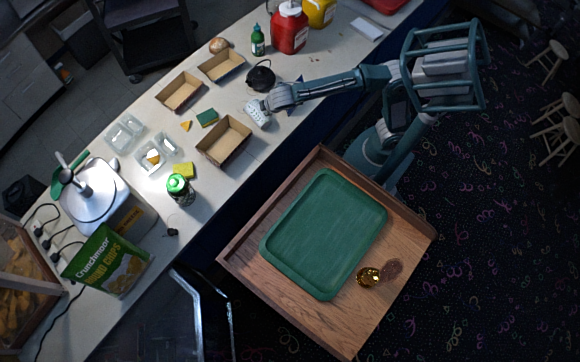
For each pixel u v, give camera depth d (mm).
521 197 2274
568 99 2195
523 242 2123
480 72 2794
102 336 919
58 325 916
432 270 2035
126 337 1105
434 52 607
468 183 2301
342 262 1041
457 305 1940
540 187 2320
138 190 1131
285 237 1067
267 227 1088
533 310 1910
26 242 949
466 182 2304
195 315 1011
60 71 2625
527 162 2411
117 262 846
